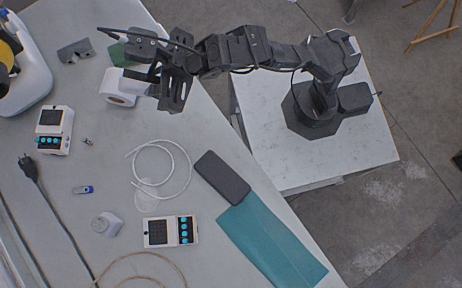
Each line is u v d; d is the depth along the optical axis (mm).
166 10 2010
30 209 873
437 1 2049
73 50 948
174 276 839
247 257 844
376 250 1697
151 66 638
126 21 1003
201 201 882
